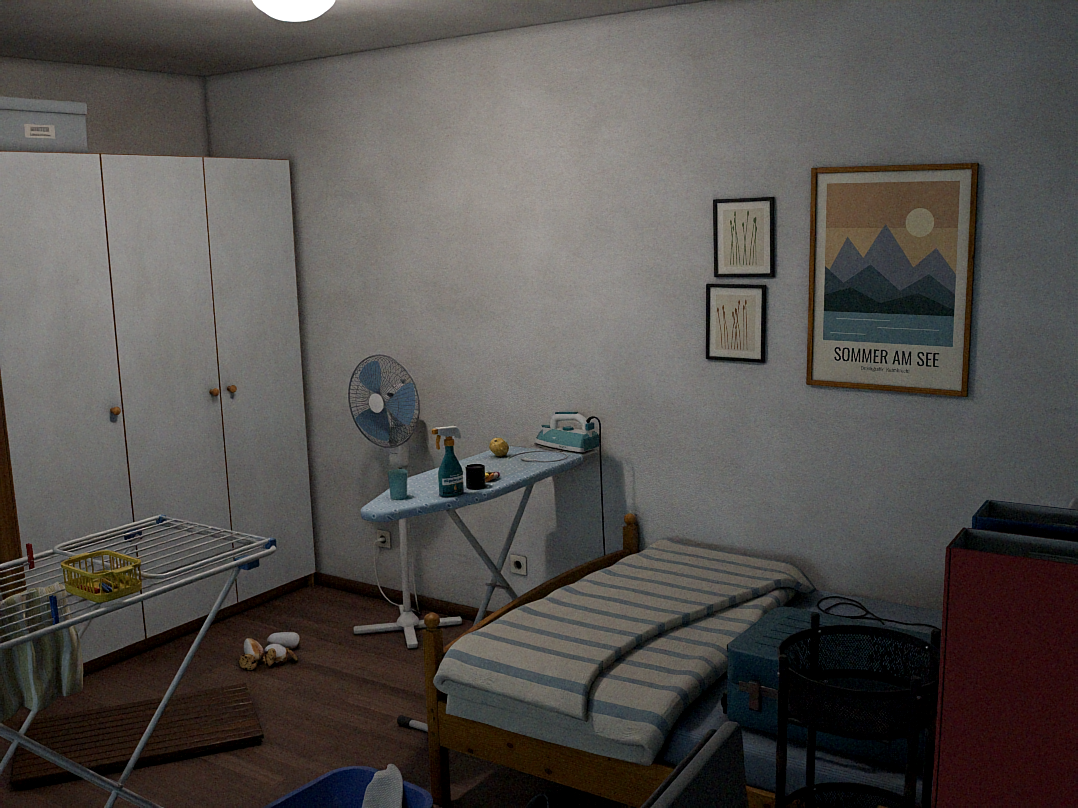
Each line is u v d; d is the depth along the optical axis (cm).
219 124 509.0
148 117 485.8
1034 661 68.7
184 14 358.9
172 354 436.8
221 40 412.3
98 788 331.6
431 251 449.0
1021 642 68.9
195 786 332.4
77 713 375.7
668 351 394.5
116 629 423.2
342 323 484.4
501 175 423.2
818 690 191.9
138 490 427.6
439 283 449.4
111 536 299.0
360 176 464.3
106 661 427.4
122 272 413.8
